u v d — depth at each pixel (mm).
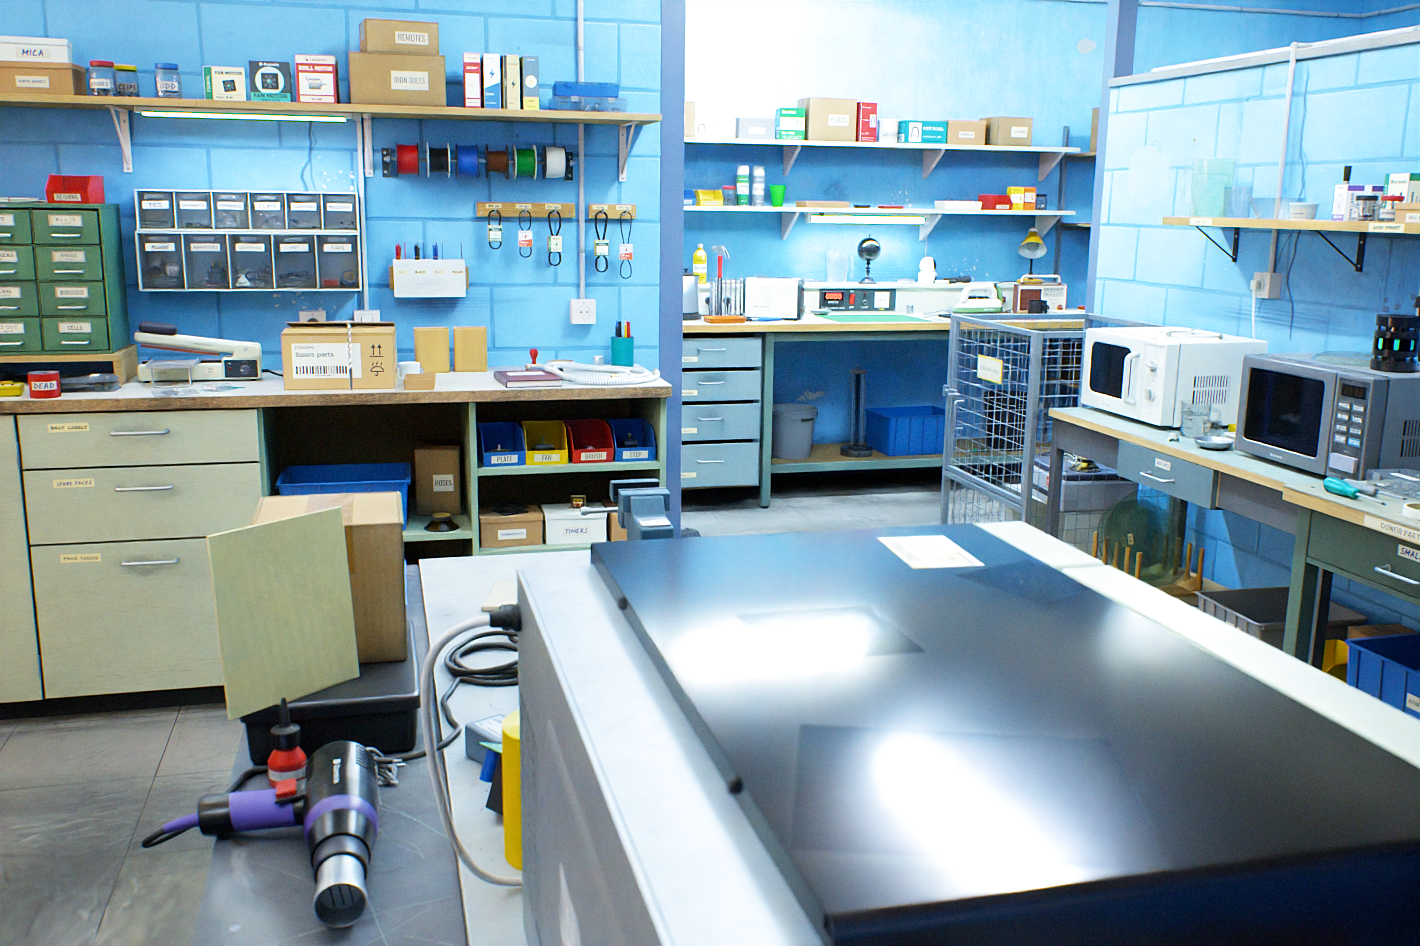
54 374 3269
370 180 3812
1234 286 4063
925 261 6505
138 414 3324
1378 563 2624
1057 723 601
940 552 892
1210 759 564
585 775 608
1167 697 635
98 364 3730
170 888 2639
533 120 3804
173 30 3600
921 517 5855
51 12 3516
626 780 568
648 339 4123
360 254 3746
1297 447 3244
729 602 775
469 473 3649
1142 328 4096
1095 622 748
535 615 791
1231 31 6791
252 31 3651
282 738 1184
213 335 3791
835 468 6176
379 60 3542
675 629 725
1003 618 753
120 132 3533
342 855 1001
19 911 2547
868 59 6332
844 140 6161
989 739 582
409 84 3571
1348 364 3136
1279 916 480
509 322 4001
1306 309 3754
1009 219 6696
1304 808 520
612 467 3698
